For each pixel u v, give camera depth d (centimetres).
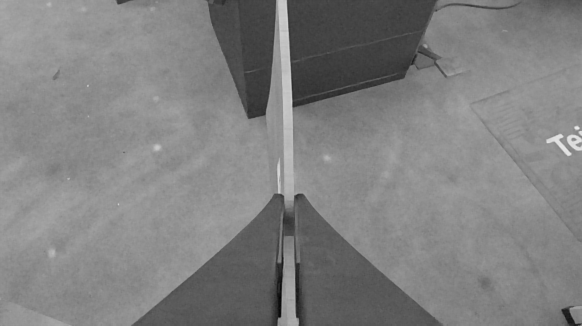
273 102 32.6
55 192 106.0
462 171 116.0
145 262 98.2
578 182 115.6
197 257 99.5
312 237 13.8
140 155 112.9
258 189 109.7
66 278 95.4
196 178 110.3
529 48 142.9
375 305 9.7
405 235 105.3
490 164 117.7
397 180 113.4
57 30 134.9
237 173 111.7
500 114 126.6
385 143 119.4
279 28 18.8
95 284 95.0
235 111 122.3
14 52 129.1
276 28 22.4
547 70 138.0
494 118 125.6
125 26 137.3
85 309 92.2
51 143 113.3
